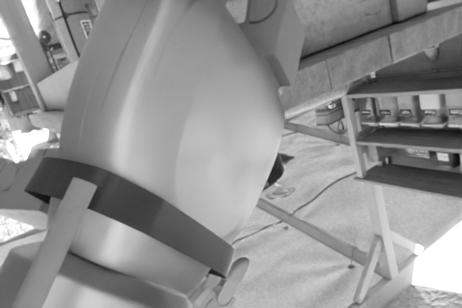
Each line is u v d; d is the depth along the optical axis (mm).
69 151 104
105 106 98
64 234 81
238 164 129
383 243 2883
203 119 110
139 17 103
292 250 3754
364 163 2485
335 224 4001
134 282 101
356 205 4236
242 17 445
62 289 92
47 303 91
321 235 3773
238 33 120
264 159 144
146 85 97
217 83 113
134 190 94
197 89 106
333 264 3513
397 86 2166
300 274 3438
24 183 144
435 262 3273
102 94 99
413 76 2261
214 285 483
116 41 104
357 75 452
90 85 103
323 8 508
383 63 473
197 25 106
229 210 128
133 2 107
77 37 2269
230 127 121
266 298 3270
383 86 2265
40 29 4552
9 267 100
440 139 2070
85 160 100
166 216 101
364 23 550
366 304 2851
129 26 103
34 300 78
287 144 6065
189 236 110
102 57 104
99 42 107
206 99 109
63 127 108
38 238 4978
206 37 107
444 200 4012
